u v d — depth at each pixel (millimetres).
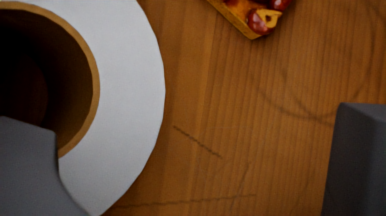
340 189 106
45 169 56
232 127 234
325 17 261
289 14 250
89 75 146
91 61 143
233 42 235
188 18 225
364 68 272
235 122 235
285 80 248
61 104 175
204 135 227
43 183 52
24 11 137
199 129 226
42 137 71
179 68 222
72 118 156
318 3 259
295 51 251
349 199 100
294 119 250
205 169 227
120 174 146
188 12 225
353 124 99
